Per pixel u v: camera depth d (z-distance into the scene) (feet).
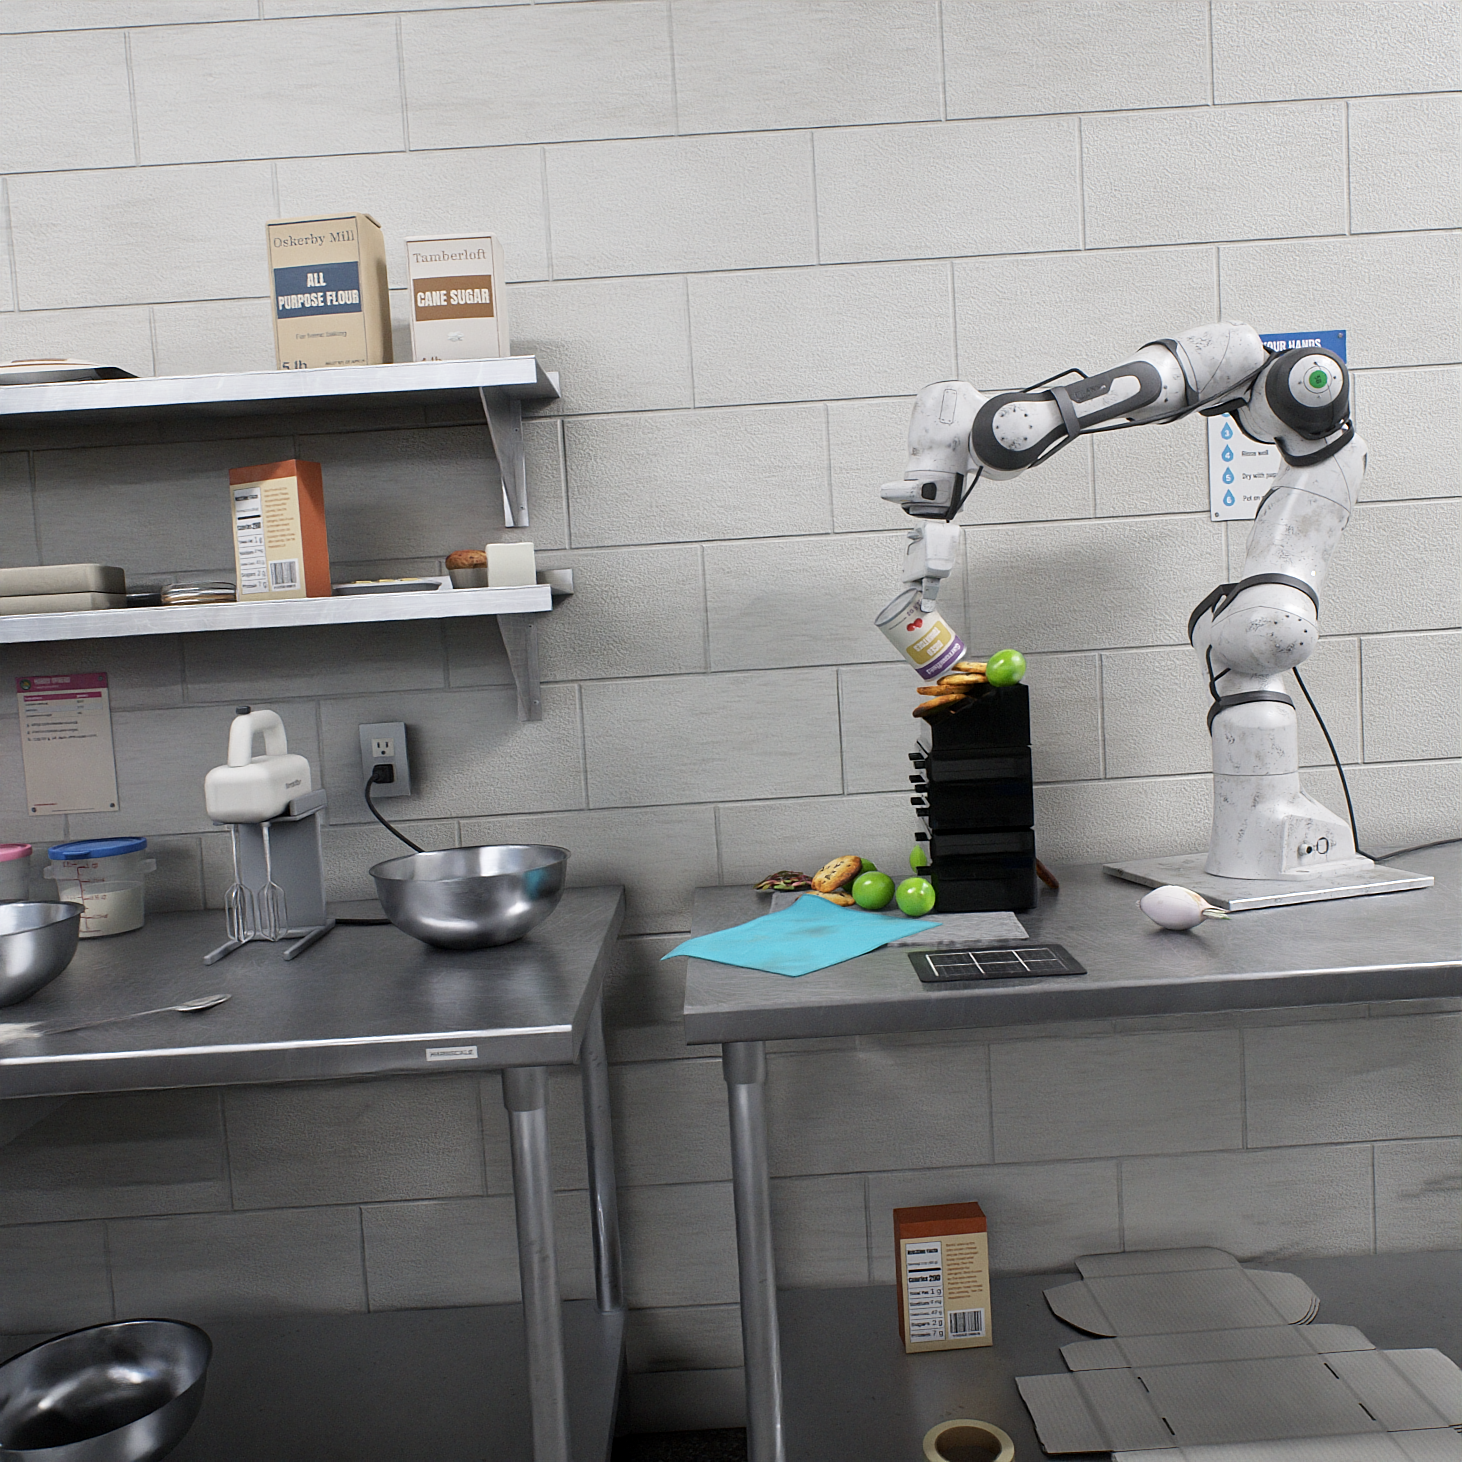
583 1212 6.828
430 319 5.919
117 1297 6.836
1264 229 6.507
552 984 4.765
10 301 6.475
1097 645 6.645
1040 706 6.664
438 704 6.635
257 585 5.941
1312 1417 5.354
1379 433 6.583
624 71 6.425
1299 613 5.517
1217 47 6.443
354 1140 6.789
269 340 6.500
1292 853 5.781
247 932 5.586
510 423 6.511
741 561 6.598
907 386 6.545
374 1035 4.253
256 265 6.474
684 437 6.552
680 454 6.558
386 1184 6.807
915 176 6.473
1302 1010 6.788
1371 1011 6.792
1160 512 6.601
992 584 6.618
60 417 6.290
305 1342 6.452
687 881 6.710
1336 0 6.433
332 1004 4.668
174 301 6.482
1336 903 5.454
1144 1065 6.801
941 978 4.628
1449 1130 6.841
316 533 5.888
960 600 6.622
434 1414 5.776
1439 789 6.714
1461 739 6.696
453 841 6.684
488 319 5.925
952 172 6.474
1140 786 6.698
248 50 6.401
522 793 6.671
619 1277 6.587
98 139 6.424
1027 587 6.621
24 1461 5.049
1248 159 6.483
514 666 6.178
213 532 6.563
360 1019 4.451
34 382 5.826
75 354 6.496
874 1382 5.821
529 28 6.406
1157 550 6.614
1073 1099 6.810
